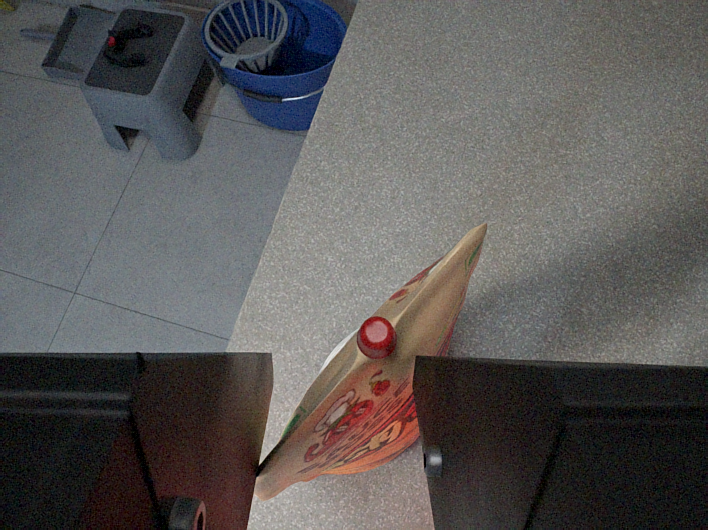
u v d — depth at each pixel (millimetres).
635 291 314
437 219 338
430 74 378
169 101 1283
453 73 377
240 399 94
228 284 1292
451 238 333
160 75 1256
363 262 332
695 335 302
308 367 311
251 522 283
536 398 51
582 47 378
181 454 59
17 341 1276
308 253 336
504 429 61
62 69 1564
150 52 1282
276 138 1430
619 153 347
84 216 1386
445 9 399
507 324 312
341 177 354
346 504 284
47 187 1426
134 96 1239
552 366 52
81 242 1360
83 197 1407
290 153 1410
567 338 307
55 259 1347
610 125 354
